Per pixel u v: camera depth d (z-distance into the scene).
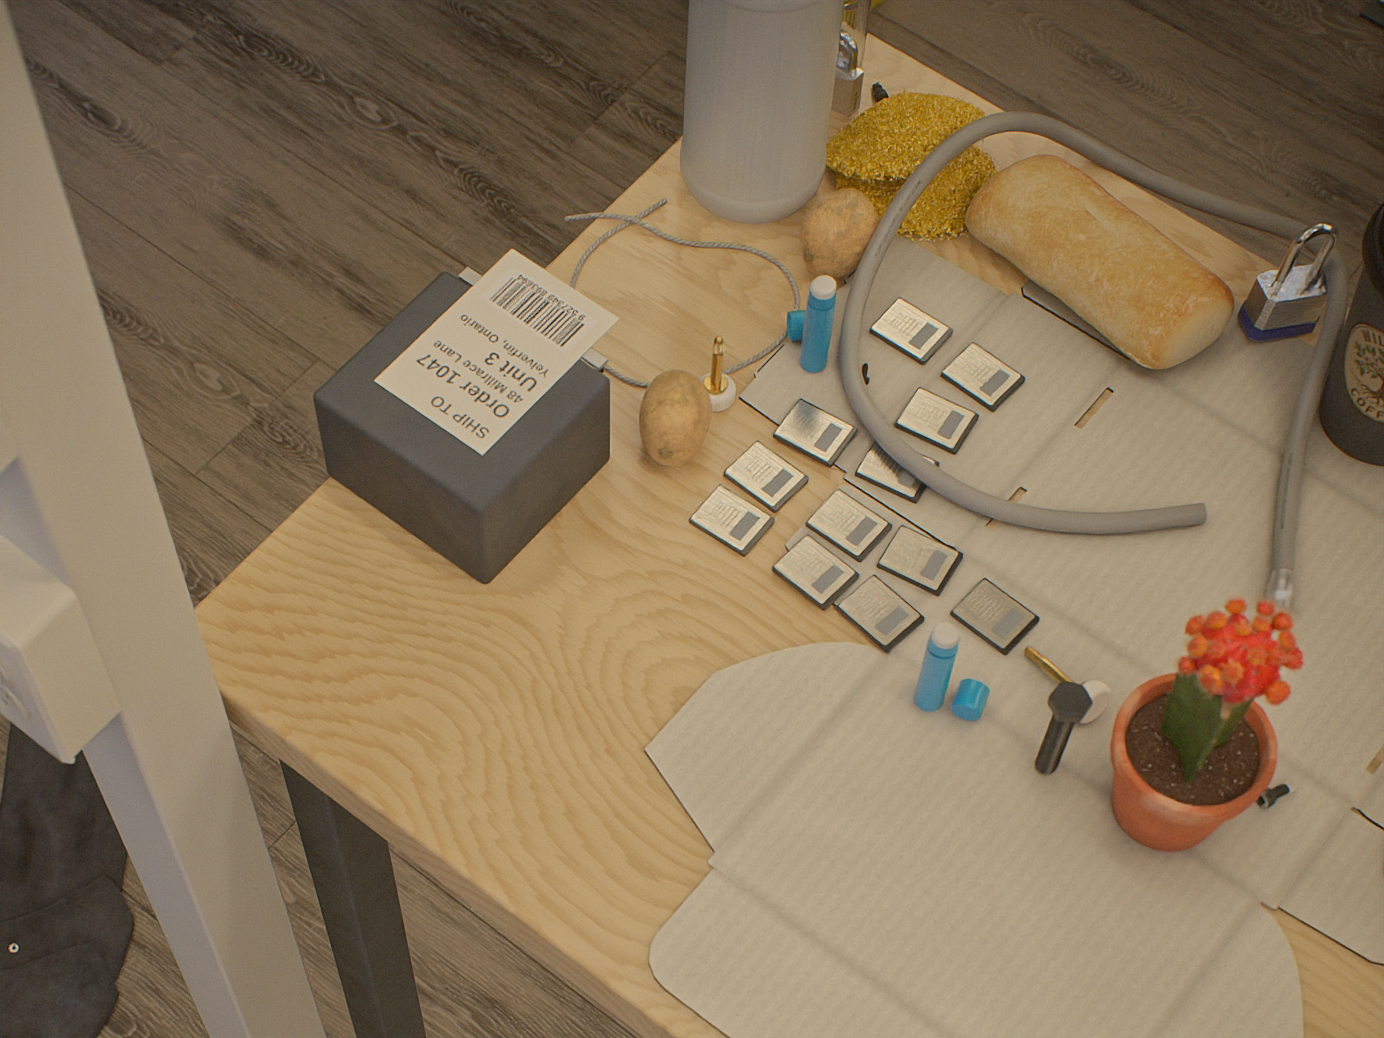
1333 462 1.248
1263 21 2.540
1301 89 2.494
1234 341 1.286
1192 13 2.548
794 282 1.313
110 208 2.466
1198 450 1.254
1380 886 1.136
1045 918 1.134
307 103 2.525
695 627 1.217
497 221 2.444
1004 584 1.220
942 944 1.129
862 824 1.159
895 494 1.246
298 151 2.494
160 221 2.456
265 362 2.369
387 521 1.252
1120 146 2.466
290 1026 1.571
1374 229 1.136
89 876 2.107
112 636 1.063
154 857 1.303
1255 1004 1.111
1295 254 1.235
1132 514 1.224
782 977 1.124
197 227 2.451
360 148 2.494
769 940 1.133
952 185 1.325
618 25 2.563
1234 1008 1.110
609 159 2.477
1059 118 2.486
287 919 1.449
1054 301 1.302
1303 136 2.465
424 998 2.051
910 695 1.192
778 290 1.315
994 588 1.215
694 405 1.227
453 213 2.450
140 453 0.989
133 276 2.424
